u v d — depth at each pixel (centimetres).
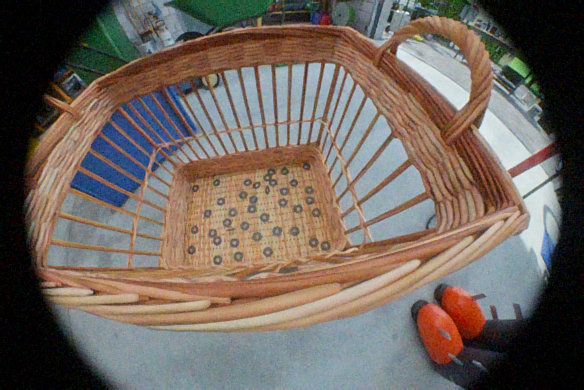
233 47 22.3
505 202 6.5
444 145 11.6
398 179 57.9
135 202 53.2
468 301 28.8
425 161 14.2
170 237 40.0
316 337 35.7
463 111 8.6
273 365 31.9
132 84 21.9
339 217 40.3
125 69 18.6
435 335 27.0
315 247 46.5
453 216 12.0
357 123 71.7
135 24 117.1
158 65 21.1
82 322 29.2
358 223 50.4
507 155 70.3
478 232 5.3
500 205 6.9
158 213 51.3
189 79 25.5
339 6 142.4
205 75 25.8
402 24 179.9
